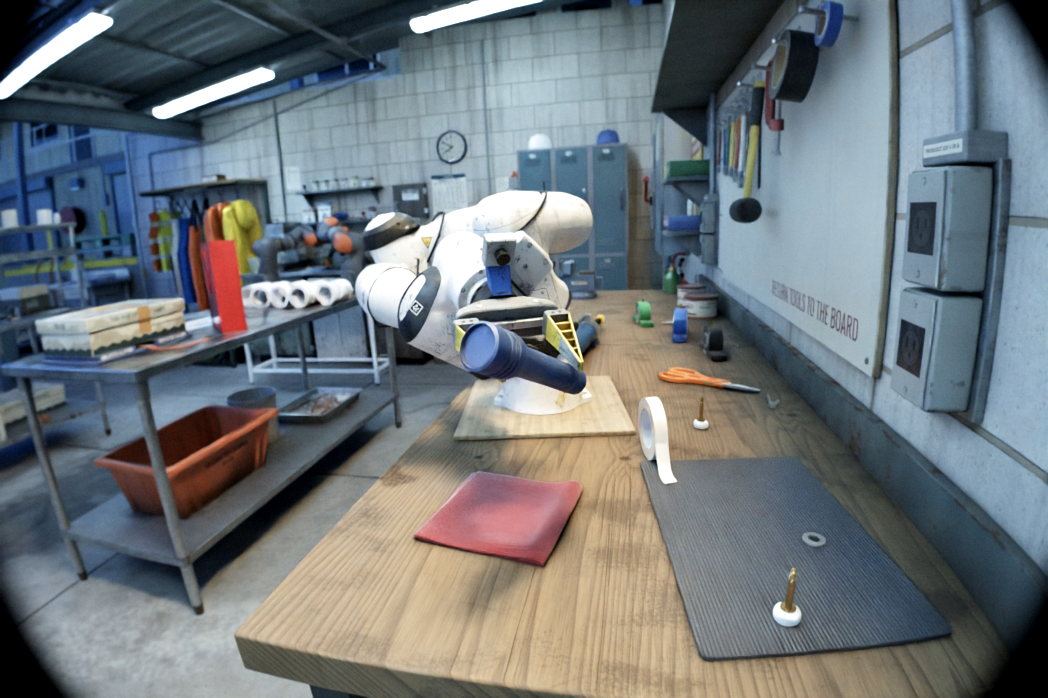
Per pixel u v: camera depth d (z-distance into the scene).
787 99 0.826
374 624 0.445
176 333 1.758
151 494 1.746
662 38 4.145
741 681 0.364
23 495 2.327
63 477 2.557
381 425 3.234
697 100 2.008
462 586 0.494
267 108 4.952
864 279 0.692
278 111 4.936
